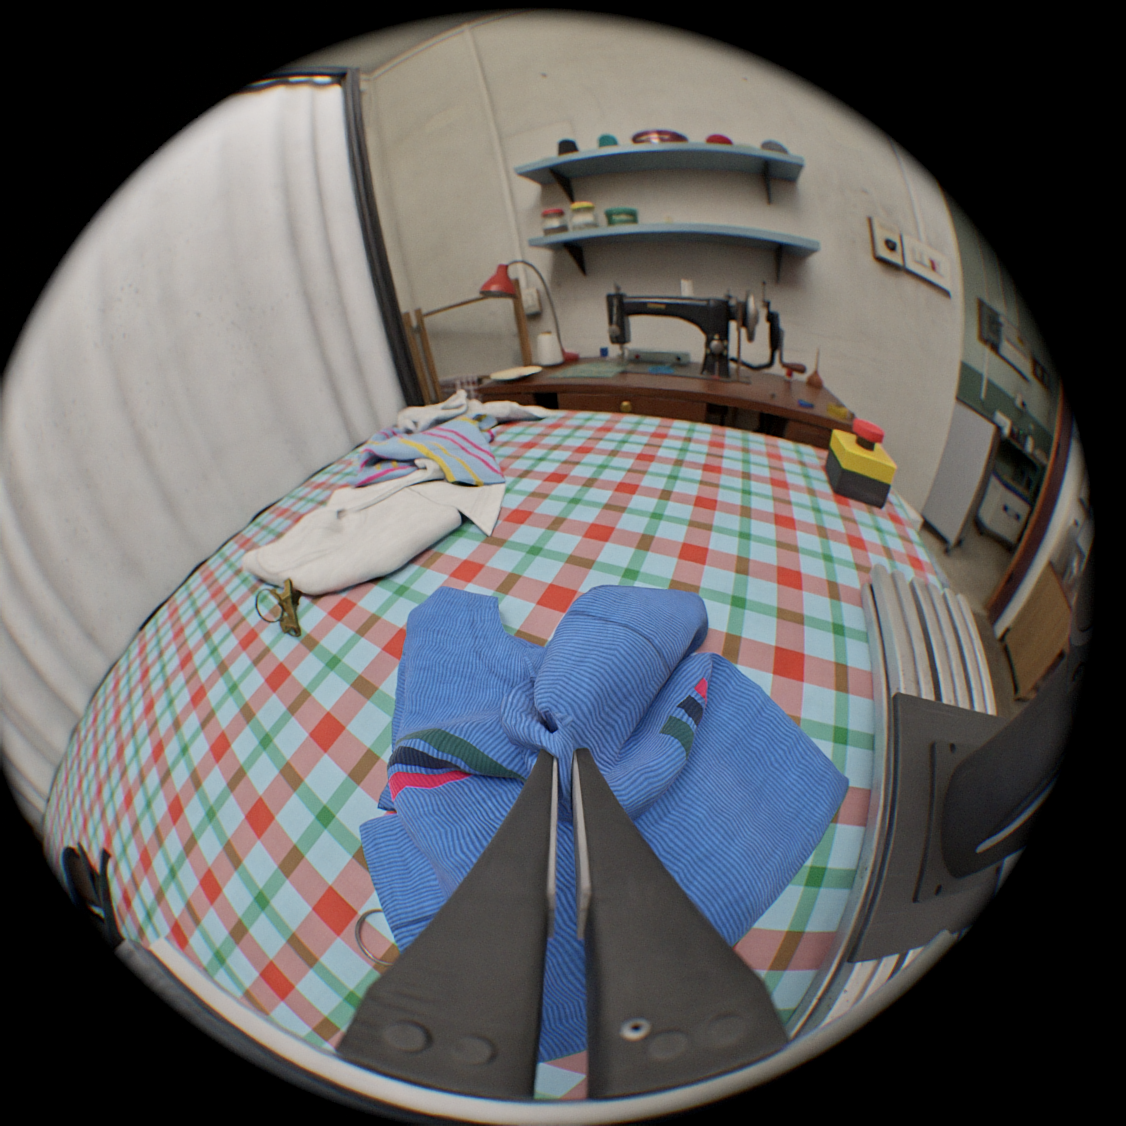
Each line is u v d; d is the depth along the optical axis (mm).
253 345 345
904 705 88
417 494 318
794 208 360
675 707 121
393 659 208
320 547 284
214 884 83
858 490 250
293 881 100
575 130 424
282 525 399
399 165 638
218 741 164
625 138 405
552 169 510
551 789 67
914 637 114
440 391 1363
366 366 564
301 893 96
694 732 109
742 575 216
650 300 634
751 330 539
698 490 302
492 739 125
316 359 450
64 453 119
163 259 125
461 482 380
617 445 399
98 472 185
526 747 101
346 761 157
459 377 1225
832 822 90
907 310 344
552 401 817
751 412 894
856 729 118
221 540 409
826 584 193
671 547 248
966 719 62
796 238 370
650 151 362
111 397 171
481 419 499
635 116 317
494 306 1048
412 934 76
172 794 123
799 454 343
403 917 81
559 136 458
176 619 285
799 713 137
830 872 72
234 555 369
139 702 188
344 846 120
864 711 123
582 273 818
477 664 169
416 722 156
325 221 327
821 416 464
